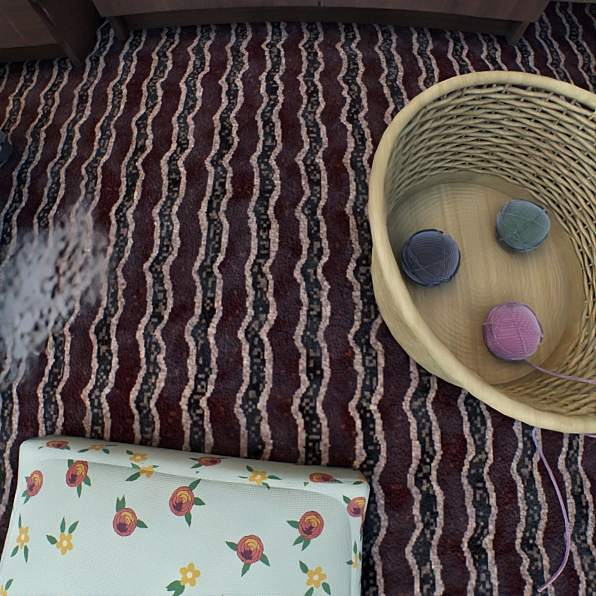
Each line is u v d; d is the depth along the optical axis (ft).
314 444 1.306
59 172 1.659
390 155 0.993
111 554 0.900
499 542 1.187
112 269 1.506
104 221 1.574
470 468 1.270
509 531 1.197
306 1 1.679
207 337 1.422
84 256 1.525
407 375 1.376
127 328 1.433
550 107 1.140
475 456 1.282
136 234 1.552
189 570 0.883
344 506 1.040
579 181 1.287
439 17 1.866
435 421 1.324
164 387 1.366
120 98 1.790
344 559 0.974
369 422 1.328
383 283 1.094
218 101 1.765
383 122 1.719
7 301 1.463
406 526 1.214
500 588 1.140
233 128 1.711
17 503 1.030
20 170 1.670
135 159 1.669
